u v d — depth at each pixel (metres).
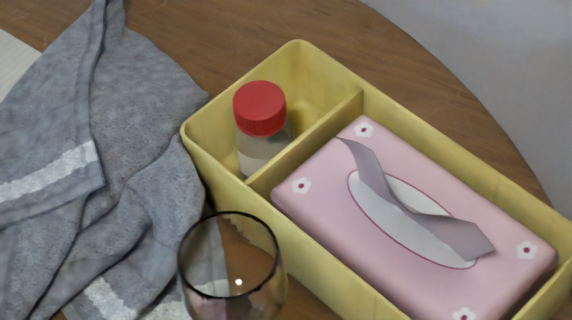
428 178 0.651
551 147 0.902
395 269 0.610
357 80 0.698
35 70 0.778
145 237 0.699
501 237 0.619
